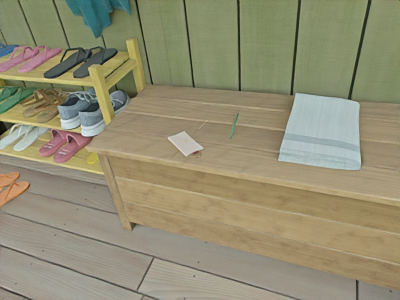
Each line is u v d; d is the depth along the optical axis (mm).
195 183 1006
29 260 1265
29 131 1849
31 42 1579
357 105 1008
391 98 1116
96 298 1109
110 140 1062
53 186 1599
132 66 1346
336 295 1026
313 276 1084
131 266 1192
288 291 1053
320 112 1017
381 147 887
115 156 1072
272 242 1038
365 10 992
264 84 1259
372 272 951
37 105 1552
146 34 1320
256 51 1193
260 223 1005
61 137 1720
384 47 1032
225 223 1069
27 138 1769
